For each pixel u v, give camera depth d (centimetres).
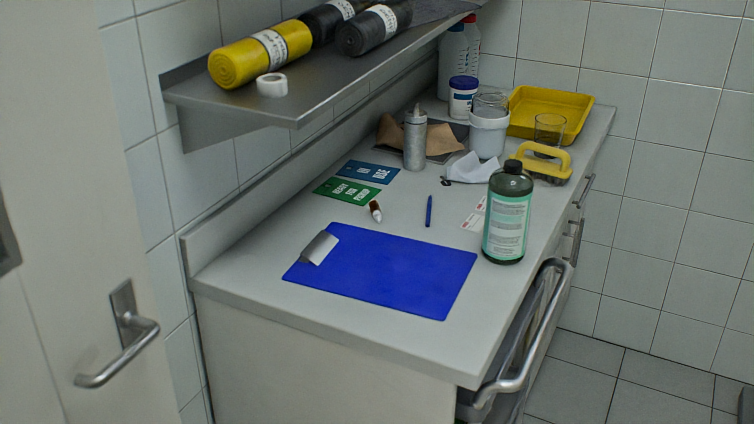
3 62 73.9
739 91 190.2
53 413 91.7
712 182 205.0
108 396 101.8
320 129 167.3
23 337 84.2
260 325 128.6
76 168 86.8
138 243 101.1
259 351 132.5
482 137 170.4
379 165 171.8
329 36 133.3
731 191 203.7
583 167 171.5
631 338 243.2
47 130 81.3
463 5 162.2
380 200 156.9
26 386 86.3
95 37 85.3
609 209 224.1
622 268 232.0
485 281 130.1
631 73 201.0
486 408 122.4
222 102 109.8
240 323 131.1
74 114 84.7
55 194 84.4
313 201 156.5
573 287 244.4
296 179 158.0
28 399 87.0
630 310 238.1
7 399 83.8
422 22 149.4
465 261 135.3
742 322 221.3
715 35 186.3
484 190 161.1
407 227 146.8
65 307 89.8
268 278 130.9
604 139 214.0
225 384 143.3
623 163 214.8
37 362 87.2
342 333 118.5
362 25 126.2
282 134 151.8
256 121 107.6
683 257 220.2
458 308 123.1
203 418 149.7
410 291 126.9
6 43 73.8
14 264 80.5
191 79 119.1
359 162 173.3
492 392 117.8
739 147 196.9
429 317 120.5
